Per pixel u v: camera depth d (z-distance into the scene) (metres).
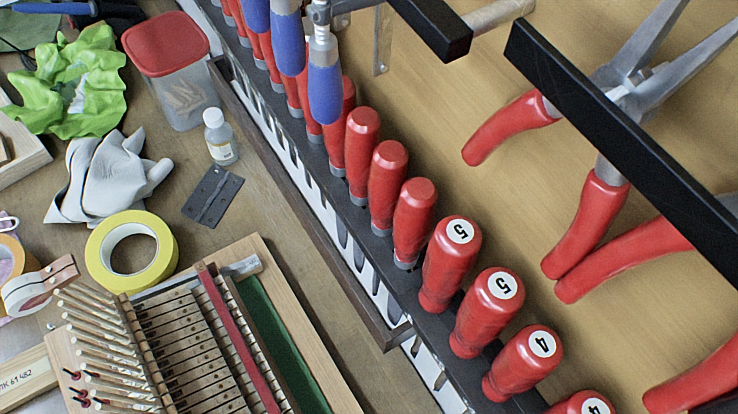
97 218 0.827
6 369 0.720
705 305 0.214
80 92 0.970
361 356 0.758
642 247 0.196
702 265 0.207
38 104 0.918
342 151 0.435
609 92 0.172
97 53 0.933
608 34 0.196
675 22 0.156
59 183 0.884
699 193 0.150
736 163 0.175
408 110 0.366
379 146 0.361
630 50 0.166
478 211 0.344
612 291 0.262
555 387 0.362
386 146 0.361
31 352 0.731
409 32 0.318
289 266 0.822
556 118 0.214
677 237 0.179
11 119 0.890
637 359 0.269
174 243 0.799
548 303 0.320
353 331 0.775
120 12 1.004
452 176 0.353
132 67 1.011
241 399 0.623
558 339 0.300
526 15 0.228
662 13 0.152
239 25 0.522
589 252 0.233
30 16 1.062
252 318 0.749
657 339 0.249
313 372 0.720
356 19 0.372
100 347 0.513
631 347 0.269
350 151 0.391
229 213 0.864
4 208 0.860
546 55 0.176
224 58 0.708
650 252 0.194
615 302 0.264
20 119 0.886
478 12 0.213
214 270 0.723
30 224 0.847
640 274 0.239
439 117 0.333
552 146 0.252
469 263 0.330
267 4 0.334
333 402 0.702
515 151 0.279
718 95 0.170
